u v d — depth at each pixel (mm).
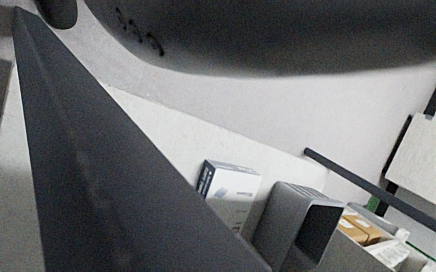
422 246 2727
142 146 105
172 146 635
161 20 71
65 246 70
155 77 723
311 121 1356
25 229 485
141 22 85
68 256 67
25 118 165
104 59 623
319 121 1412
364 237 1583
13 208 460
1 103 529
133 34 100
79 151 76
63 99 110
